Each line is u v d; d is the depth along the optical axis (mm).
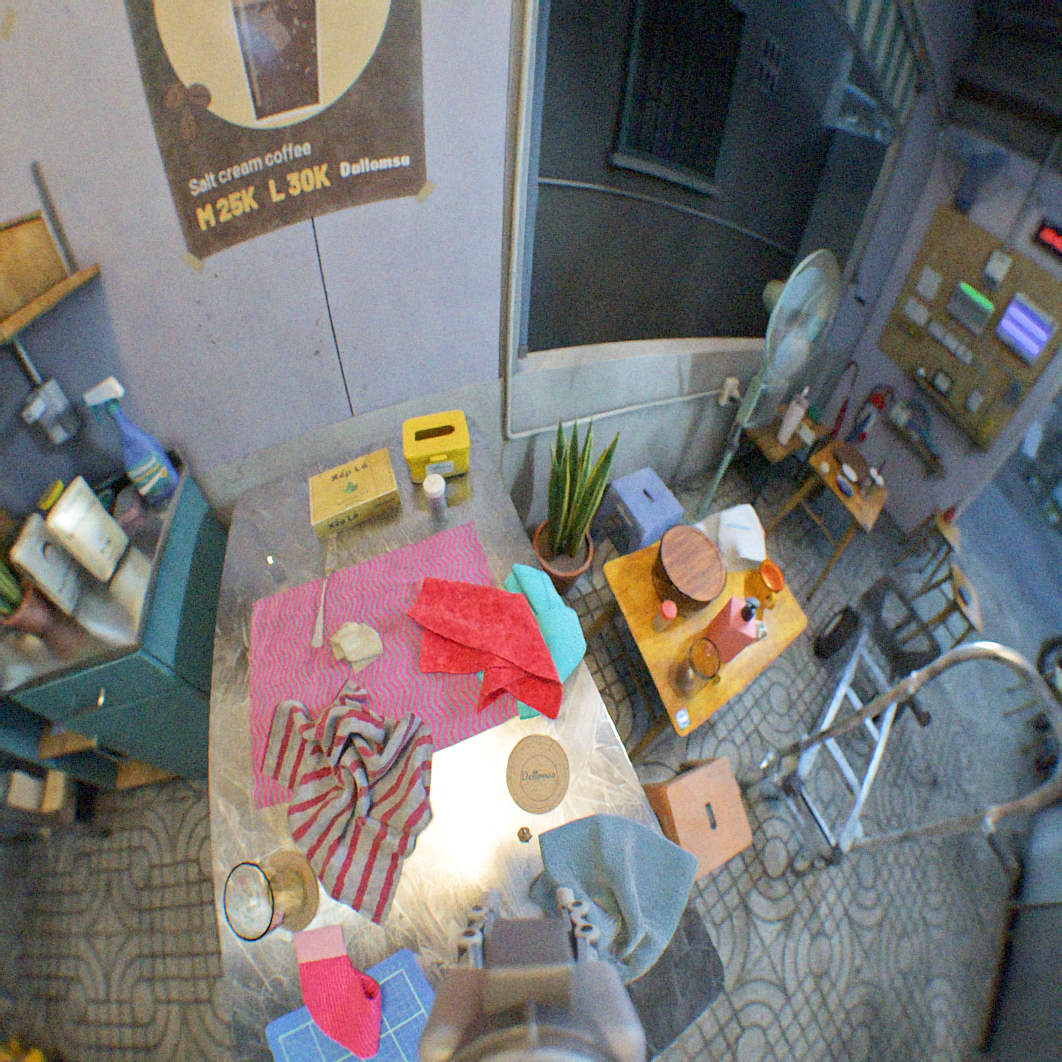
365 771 378
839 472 1302
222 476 712
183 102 253
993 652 281
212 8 192
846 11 419
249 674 432
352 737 371
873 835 762
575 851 353
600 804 392
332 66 350
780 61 1121
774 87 1239
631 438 1408
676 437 1560
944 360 1291
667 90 1188
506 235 713
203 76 249
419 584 568
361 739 377
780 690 1186
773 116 1380
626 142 1339
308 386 715
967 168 740
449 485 706
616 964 259
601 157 1368
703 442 1712
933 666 408
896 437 1799
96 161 207
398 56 386
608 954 255
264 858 290
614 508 1373
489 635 493
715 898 757
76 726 349
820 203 1882
